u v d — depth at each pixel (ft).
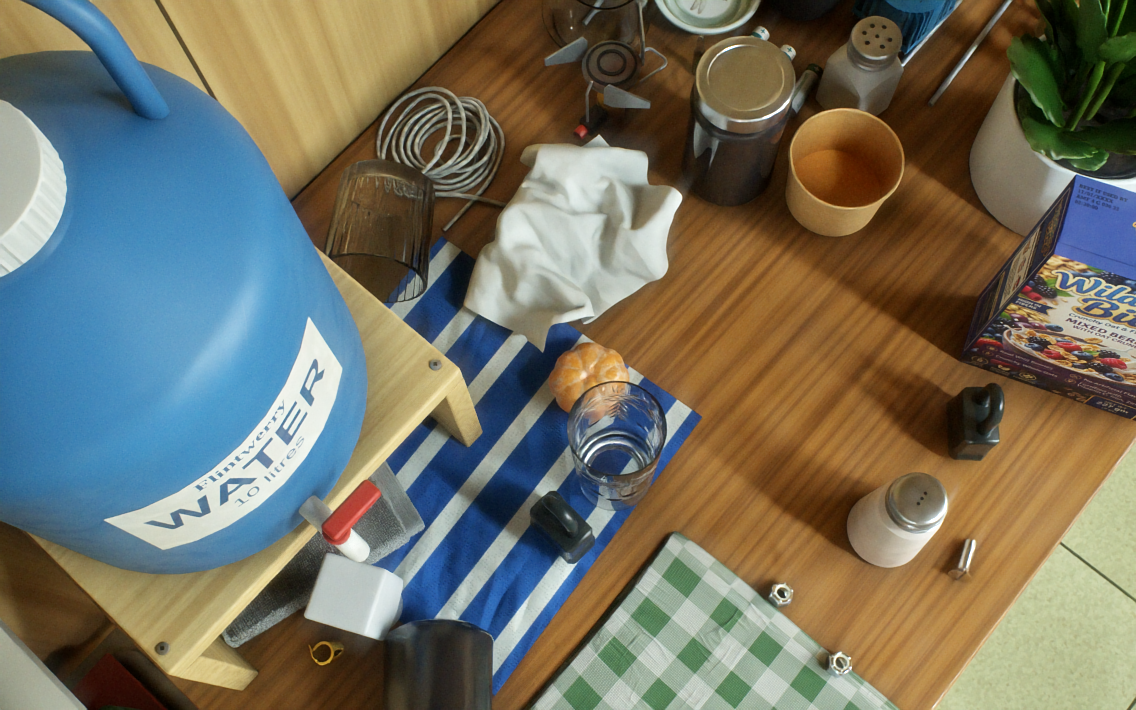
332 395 2.114
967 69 3.234
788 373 2.958
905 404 2.925
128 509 1.796
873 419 2.914
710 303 3.025
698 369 2.967
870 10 3.218
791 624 2.742
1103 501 5.483
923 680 2.708
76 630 3.854
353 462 2.402
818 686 2.690
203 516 1.964
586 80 2.984
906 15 3.141
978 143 3.049
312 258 1.993
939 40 3.266
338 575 2.499
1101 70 2.564
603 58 2.987
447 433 2.924
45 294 1.571
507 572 2.808
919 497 2.483
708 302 3.026
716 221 3.101
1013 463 2.869
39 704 2.671
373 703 2.719
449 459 2.902
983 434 2.709
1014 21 3.281
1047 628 5.300
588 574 2.805
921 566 2.793
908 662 2.721
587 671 2.716
